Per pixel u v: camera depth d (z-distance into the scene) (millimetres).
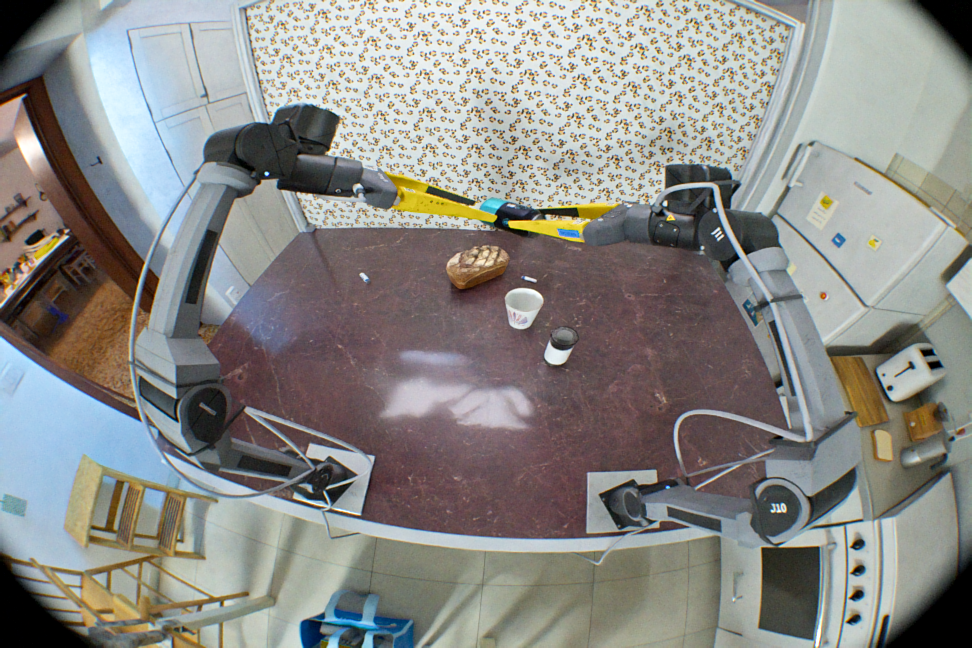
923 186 419
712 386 651
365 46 555
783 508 135
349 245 1039
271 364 684
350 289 878
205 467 203
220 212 198
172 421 173
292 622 590
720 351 726
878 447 401
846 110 475
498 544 427
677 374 681
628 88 621
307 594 720
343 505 457
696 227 270
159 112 731
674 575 795
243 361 684
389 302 841
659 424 591
